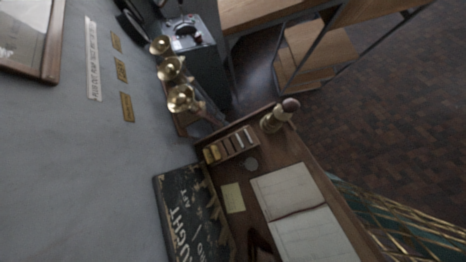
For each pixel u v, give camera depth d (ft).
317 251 1.027
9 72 0.429
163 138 1.093
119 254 0.471
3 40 0.454
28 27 0.547
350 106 3.691
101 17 1.118
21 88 0.446
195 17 2.203
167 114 1.383
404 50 3.674
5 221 0.309
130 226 0.547
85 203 0.453
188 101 1.148
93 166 0.529
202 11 2.714
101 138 0.614
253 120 1.489
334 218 1.053
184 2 2.291
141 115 0.973
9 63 0.423
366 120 3.499
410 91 3.394
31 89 0.468
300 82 3.475
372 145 3.325
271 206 1.195
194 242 0.784
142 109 1.020
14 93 0.425
